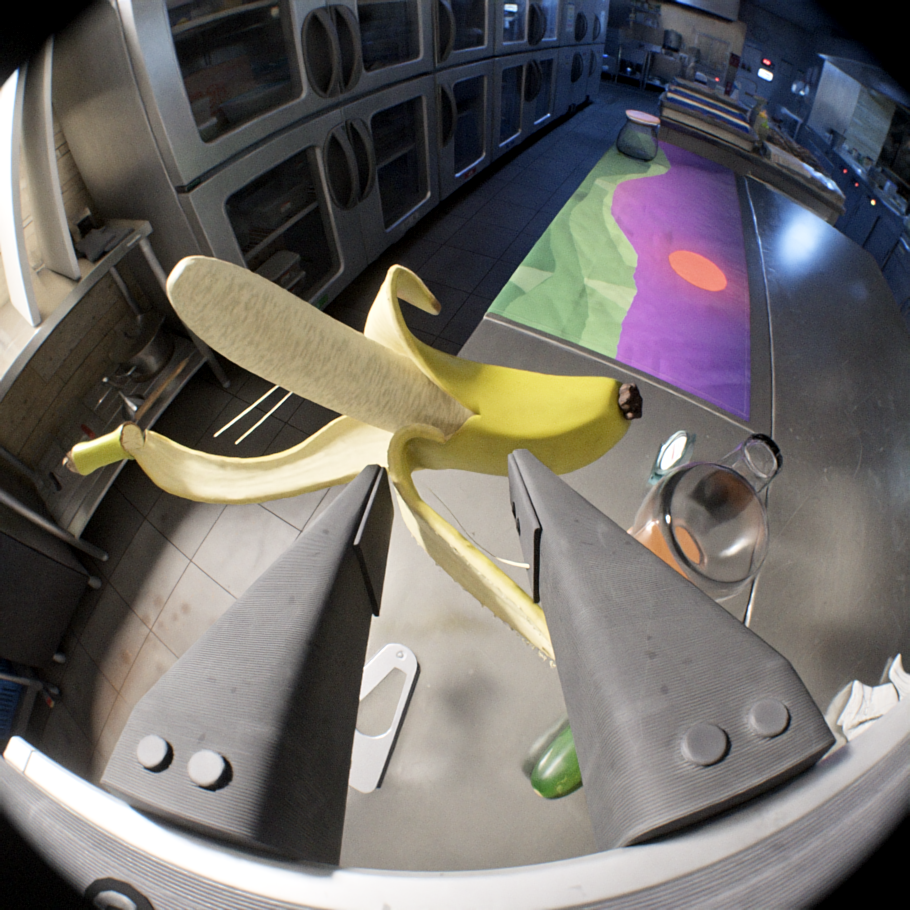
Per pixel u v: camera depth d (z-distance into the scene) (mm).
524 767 315
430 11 1018
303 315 106
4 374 610
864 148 2459
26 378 1026
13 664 777
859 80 1638
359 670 57
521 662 367
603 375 532
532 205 2193
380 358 121
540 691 353
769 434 486
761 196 912
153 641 1060
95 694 929
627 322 581
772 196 931
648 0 3399
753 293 640
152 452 137
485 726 337
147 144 644
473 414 128
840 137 2094
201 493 137
